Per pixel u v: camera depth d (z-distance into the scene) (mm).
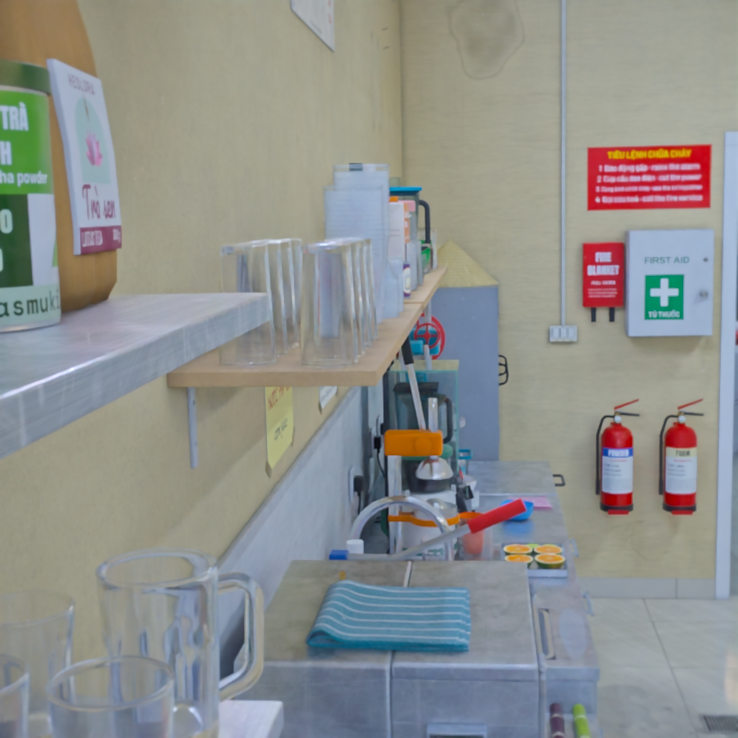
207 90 1563
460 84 5049
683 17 4914
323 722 1417
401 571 1753
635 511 5234
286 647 1457
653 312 4952
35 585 960
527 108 5034
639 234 4912
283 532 2047
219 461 1617
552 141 5042
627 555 5267
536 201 5086
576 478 5241
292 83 2247
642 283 4940
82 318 620
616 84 4981
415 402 2920
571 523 5273
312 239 2488
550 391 5198
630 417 5177
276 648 1455
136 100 1246
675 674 4429
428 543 2118
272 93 2036
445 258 4791
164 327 561
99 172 710
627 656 4614
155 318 611
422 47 5044
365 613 1557
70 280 655
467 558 3146
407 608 1573
